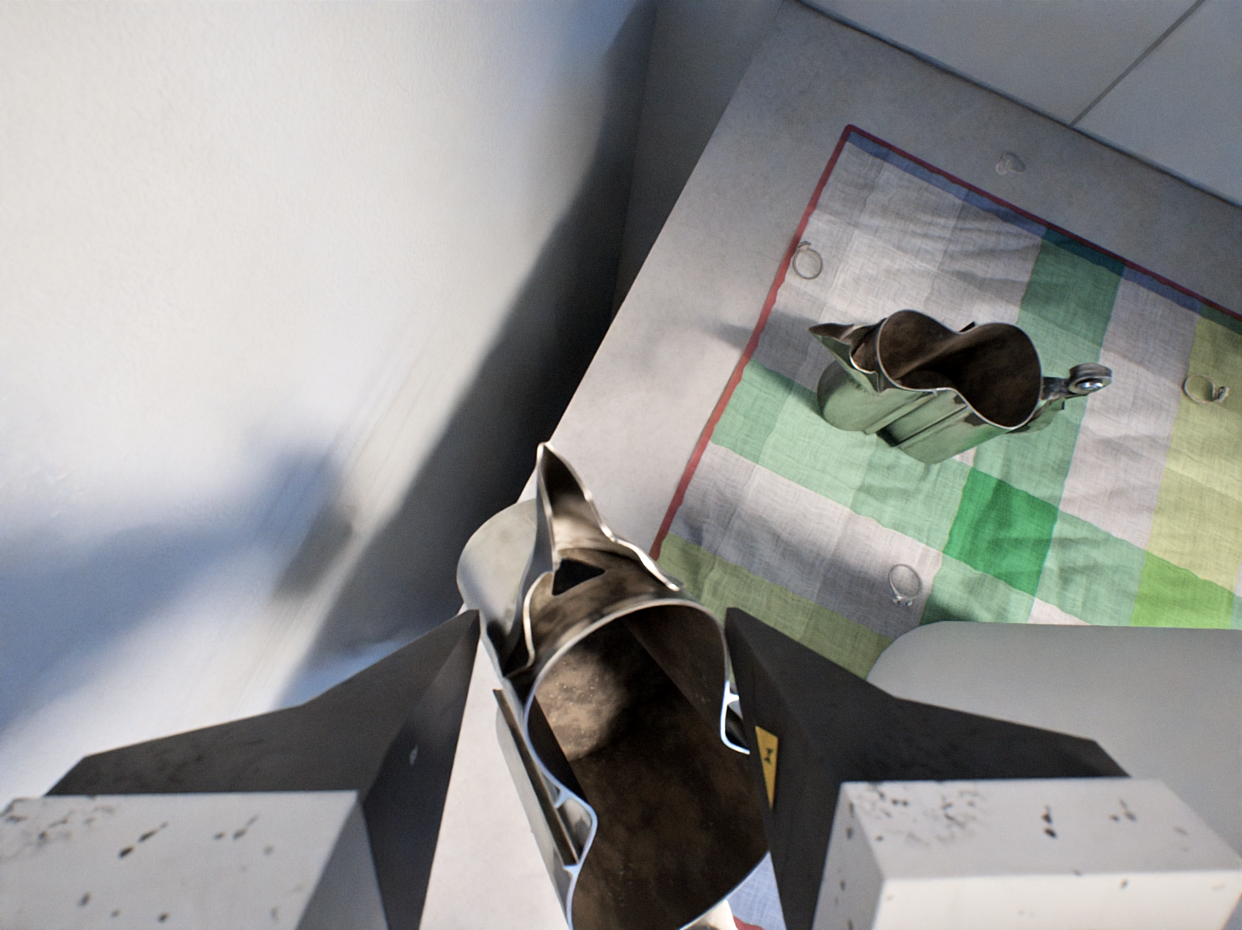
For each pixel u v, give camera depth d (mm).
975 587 325
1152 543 342
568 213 509
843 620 315
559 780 110
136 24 136
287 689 400
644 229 745
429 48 237
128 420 182
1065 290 377
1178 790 147
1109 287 381
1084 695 185
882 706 85
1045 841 60
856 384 302
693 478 326
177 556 233
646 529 318
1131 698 171
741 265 360
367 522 399
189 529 232
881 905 58
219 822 61
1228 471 358
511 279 449
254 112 175
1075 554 336
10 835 60
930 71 410
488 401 539
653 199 688
